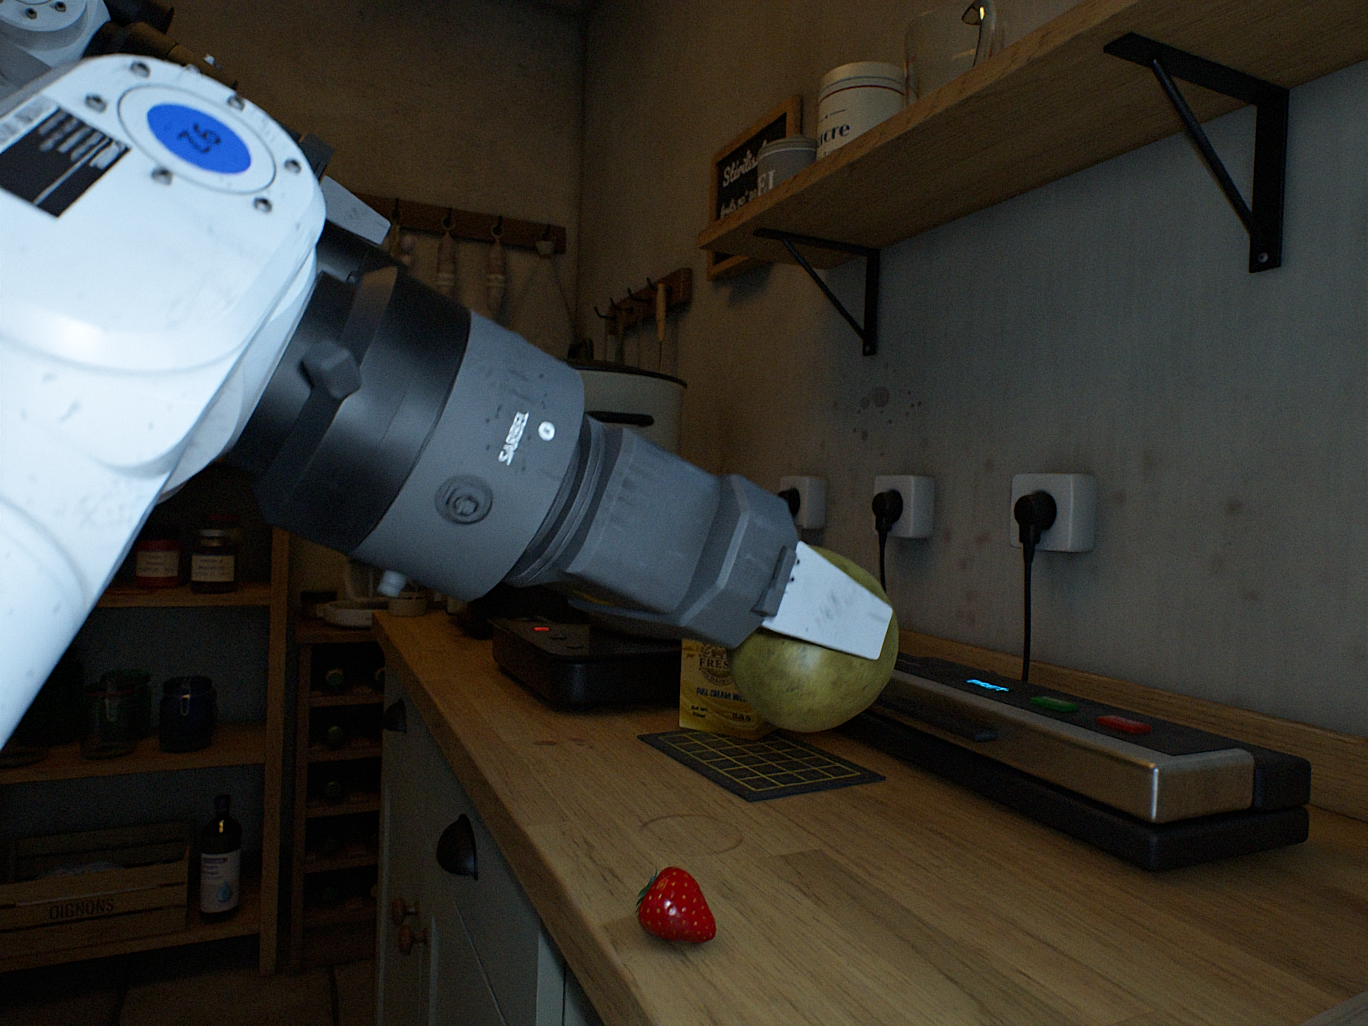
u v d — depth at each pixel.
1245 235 0.751
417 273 2.315
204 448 0.241
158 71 0.215
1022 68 0.699
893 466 1.176
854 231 1.134
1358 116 0.674
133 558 2.068
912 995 0.391
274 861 1.936
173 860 2.121
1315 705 0.690
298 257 0.216
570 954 0.472
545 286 2.368
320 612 2.114
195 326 0.178
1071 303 0.916
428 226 2.299
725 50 1.672
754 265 1.509
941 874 0.522
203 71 0.626
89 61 0.202
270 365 0.232
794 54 1.440
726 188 1.625
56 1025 1.736
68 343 0.162
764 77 1.530
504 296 2.412
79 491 0.168
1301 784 0.572
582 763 0.710
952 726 0.653
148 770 1.832
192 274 0.186
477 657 1.141
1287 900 0.504
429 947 1.025
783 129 1.442
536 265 2.382
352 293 0.254
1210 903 0.497
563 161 2.469
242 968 1.963
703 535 0.288
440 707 0.876
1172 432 0.808
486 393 0.251
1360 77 0.674
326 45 2.207
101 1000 1.824
